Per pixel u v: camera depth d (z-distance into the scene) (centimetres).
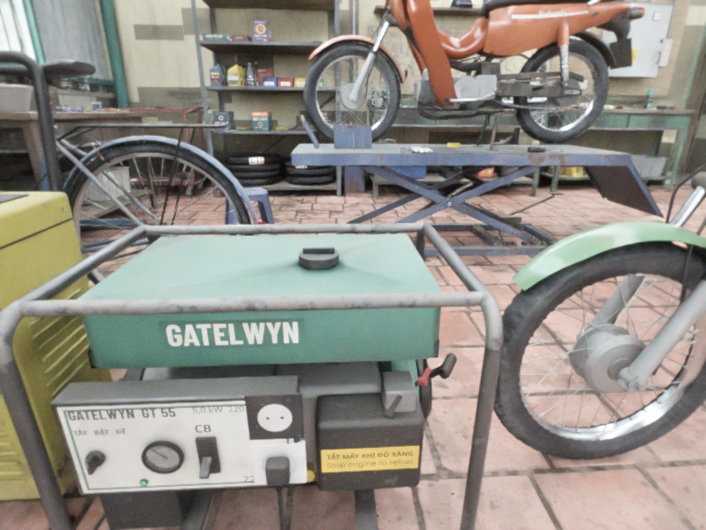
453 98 222.5
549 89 228.9
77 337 81.5
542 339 152.0
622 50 231.5
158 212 337.3
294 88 366.5
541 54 227.9
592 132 461.6
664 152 475.4
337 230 95.4
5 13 289.0
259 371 82.0
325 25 406.1
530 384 126.6
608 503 87.8
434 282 67.6
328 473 71.7
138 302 56.2
